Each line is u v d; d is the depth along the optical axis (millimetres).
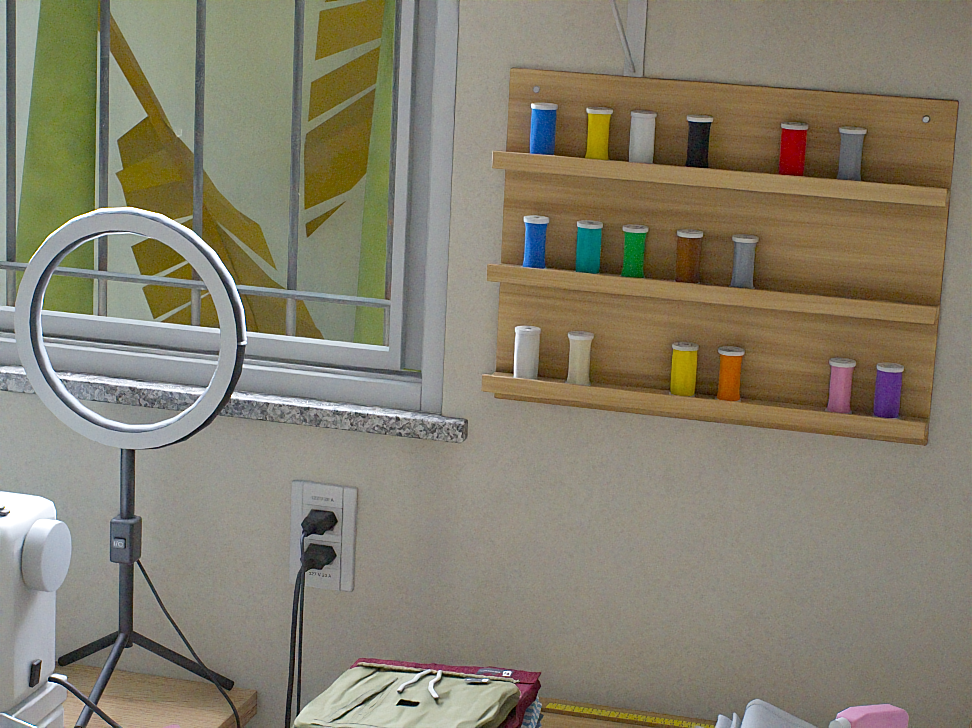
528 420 2556
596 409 2533
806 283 2433
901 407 2434
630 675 2586
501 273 2459
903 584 2484
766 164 2418
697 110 2425
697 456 2514
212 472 2668
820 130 2397
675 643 2565
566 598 2587
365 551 2639
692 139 2399
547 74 2459
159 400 2643
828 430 2459
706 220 2447
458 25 2486
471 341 2554
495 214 2517
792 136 2369
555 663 2606
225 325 2518
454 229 2533
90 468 2707
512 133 2482
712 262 2454
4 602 2345
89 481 2711
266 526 2664
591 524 2561
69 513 2727
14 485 2738
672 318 2478
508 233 2506
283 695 2703
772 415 2415
